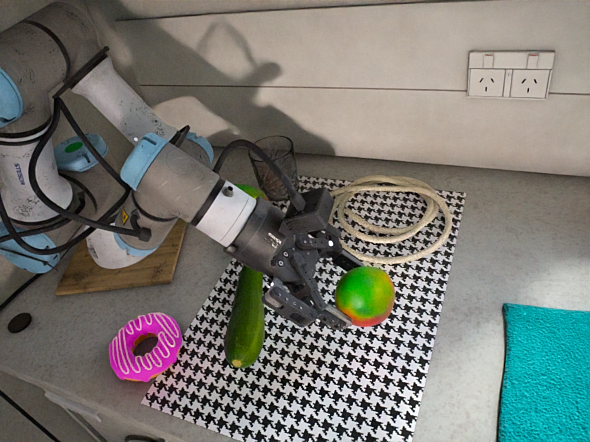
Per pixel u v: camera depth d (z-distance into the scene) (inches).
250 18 31.80
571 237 26.51
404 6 27.35
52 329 28.75
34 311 30.24
